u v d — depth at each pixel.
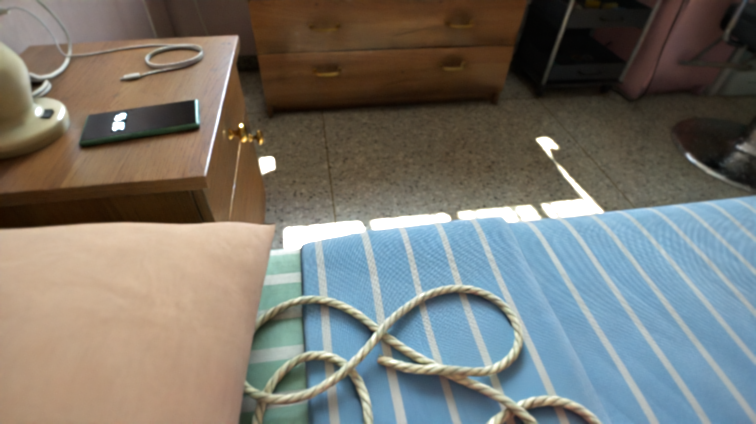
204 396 0.259
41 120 0.522
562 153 1.486
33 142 0.507
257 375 0.367
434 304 0.423
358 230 1.170
